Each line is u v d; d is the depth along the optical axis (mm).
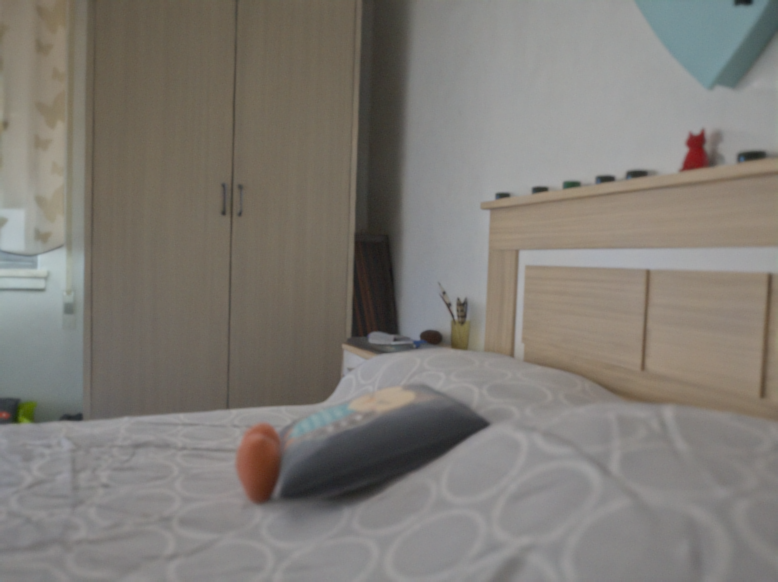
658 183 1197
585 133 1494
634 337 1291
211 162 2090
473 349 1986
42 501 909
